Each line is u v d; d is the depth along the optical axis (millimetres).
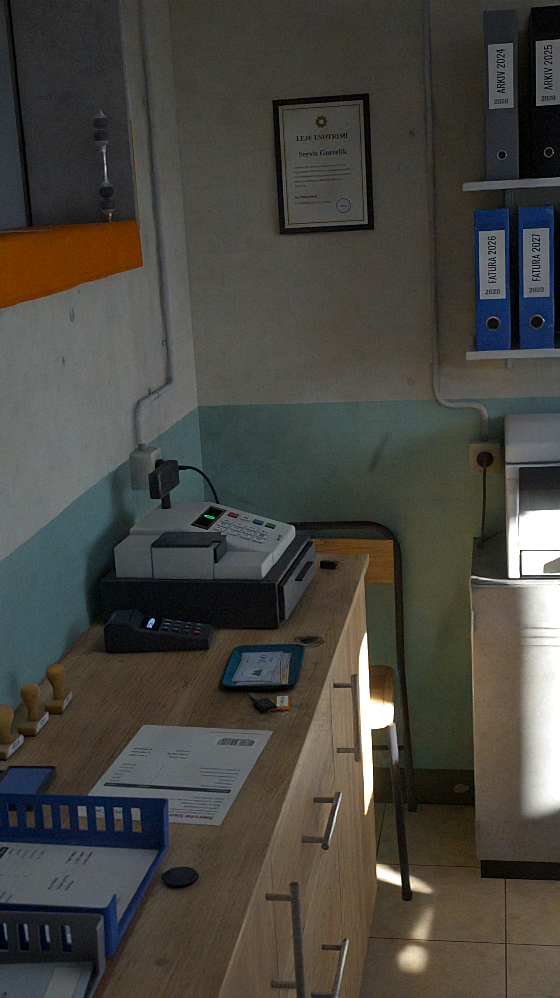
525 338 2925
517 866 3163
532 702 3007
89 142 2833
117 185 2847
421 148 3141
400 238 3204
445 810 3535
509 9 2763
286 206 3214
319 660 2229
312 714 2005
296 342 3313
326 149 3163
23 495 2155
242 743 1913
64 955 1381
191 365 3337
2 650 2055
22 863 1598
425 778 3560
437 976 2807
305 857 1968
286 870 1798
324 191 3190
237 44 3152
